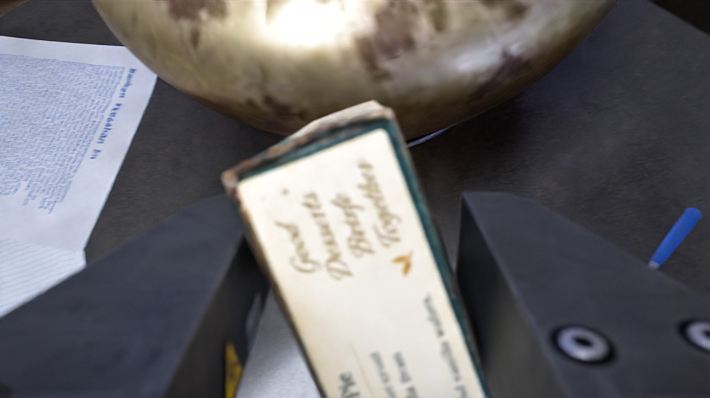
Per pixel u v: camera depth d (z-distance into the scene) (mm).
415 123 281
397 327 96
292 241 94
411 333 96
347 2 238
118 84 501
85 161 466
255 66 252
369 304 95
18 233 440
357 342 97
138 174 457
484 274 96
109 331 70
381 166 89
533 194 414
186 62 267
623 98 444
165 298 77
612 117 438
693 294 77
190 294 78
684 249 385
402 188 90
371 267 94
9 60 528
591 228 398
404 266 93
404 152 89
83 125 484
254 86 259
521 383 74
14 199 456
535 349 68
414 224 91
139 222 436
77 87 504
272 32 245
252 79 256
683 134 425
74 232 436
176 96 490
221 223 103
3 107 502
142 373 62
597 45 470
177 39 262
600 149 426
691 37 465
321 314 96
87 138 477
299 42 243
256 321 108
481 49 246
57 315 74
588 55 467
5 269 427
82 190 454
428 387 98
